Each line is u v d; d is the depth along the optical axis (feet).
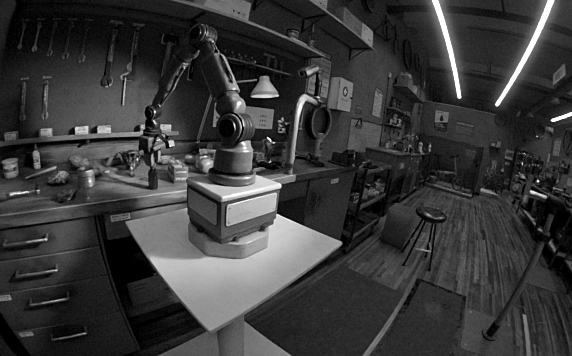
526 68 12.452
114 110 3.511
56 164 2.735
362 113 10.730
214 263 1.744
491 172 24.139
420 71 17.063
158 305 3.378
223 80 1.829
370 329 4.070
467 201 15.064
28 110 2.170
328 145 9.157
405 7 10.013
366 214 9.066
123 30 3.131
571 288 3.479
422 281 5.726
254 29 4.716
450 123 18.900
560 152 8.606
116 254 4.104
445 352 3.140
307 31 6.758
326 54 7.707
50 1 1.762
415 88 14.306
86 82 2.938
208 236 1.863
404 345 3.536
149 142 2.253
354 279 5.853
